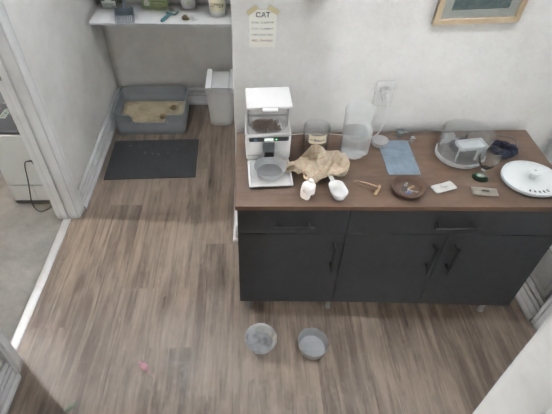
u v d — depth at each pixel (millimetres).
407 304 2355
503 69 1915
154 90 3579
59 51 2556
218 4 2967
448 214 1788
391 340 2216
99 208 2855
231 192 2951
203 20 2992
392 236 1880
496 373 2114
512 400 460
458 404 2017
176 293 2403
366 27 1786
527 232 1853
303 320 2287
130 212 2828
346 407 1999
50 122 2388
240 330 2250
